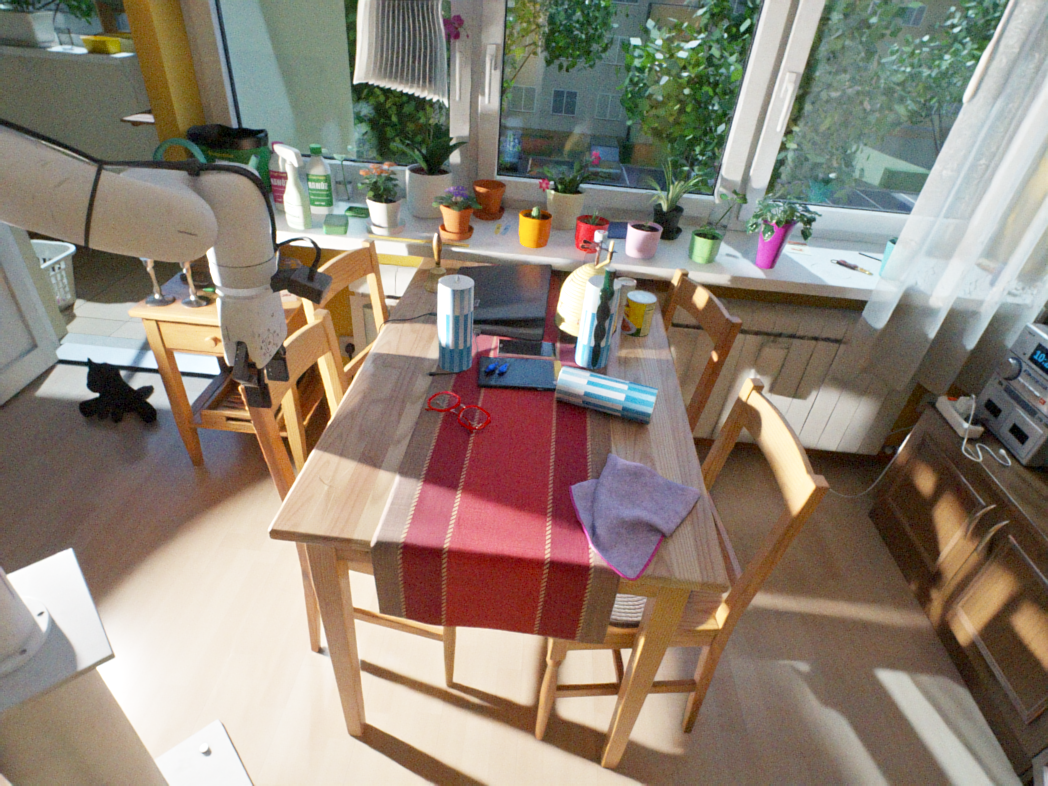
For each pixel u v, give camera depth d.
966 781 1.425
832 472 2.335
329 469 1.057
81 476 2.014
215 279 0.719
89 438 2.170
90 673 0.835
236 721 1.410
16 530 1.812
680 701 1.532
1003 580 1.516
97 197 0.536
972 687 1.608
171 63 1.774
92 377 2.144
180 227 0.589
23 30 3.081
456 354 1.315
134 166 0.569
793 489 1.035
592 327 1.338
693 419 1.602
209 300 1.795
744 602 1.146
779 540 1.043
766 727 1.494
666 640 1.067
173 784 1.283
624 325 1.545
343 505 0.990
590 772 1.377
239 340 0.743
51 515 1.869
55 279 2.804
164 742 1.361
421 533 0.950
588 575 0.920
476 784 1.339
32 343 2.411
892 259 1.756
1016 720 1.439
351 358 2.260
